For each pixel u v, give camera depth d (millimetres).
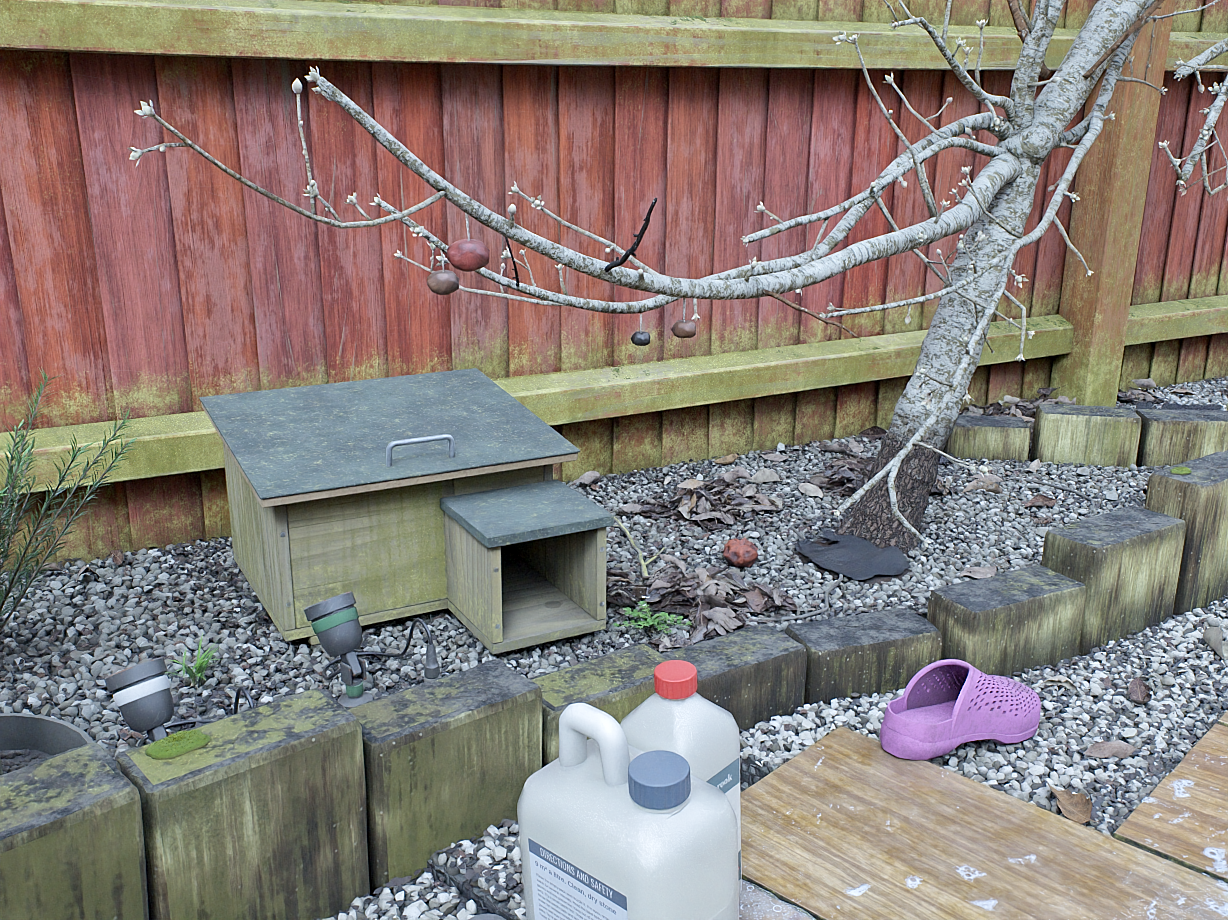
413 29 1712
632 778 860
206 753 1021
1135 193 2438
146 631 1511
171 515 1785
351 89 1746
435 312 1901
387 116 1776
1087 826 1215
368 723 1140
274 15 1620
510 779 1210
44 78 1561
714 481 2006
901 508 1783
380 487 1414
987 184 1667
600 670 1319
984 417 2283
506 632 1441
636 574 1616
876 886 1074
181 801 980
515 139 1881
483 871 1133
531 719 1208
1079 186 2476
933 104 2269
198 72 1643
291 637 1446
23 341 1632
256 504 1484
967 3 2237
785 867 1099
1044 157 1746
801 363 2213
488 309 1942
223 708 1331
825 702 1462
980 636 1489
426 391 1701
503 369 1987
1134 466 2161
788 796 1210
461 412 1631
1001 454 2235
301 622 1446
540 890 923
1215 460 1786
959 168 2338
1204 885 1084
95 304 1662
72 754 967
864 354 2279
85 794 926
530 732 1211
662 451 2174
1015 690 1367
